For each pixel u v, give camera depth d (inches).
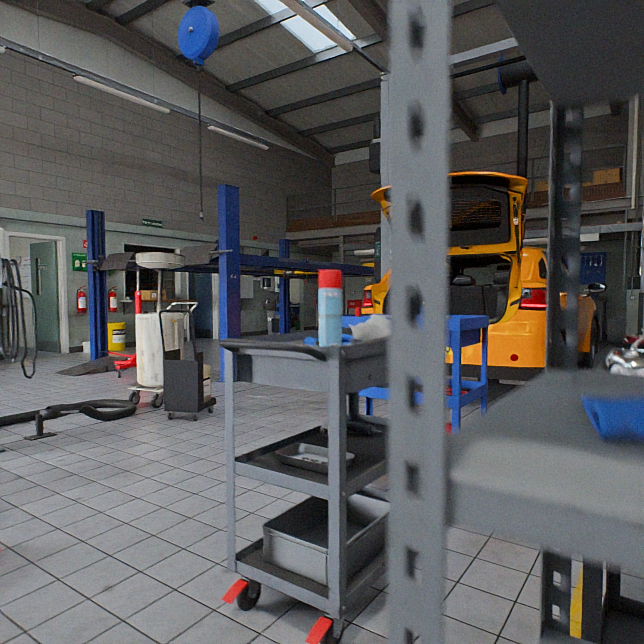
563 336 183.85
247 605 61.23
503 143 499.30
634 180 356.03
